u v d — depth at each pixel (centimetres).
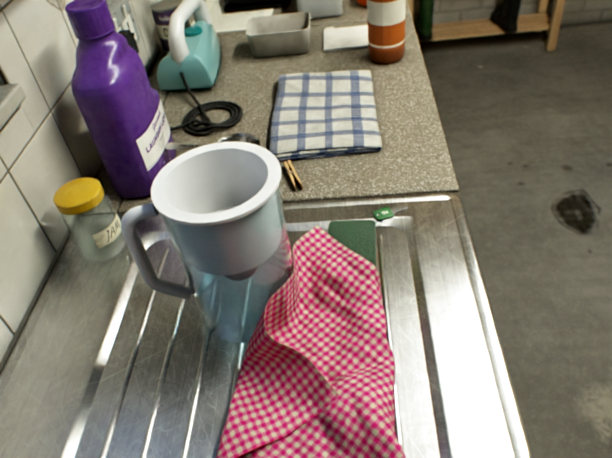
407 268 73.0
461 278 69.8
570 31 309.4
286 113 100.8
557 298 177.4
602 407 149.3
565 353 162.6
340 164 90.2
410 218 79.0
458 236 75.2
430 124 95.6
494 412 56.3
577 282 181.1
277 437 57.1
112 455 58.6
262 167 60.3
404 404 58.9
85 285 77.1
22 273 73.7
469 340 62.9
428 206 80.4
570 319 171.0
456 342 63.0
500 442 54.0
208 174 63.4
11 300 71.0
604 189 211.9
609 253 188.4
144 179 87.4
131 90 80.0
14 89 71.7
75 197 74.1
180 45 108.3
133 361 67.1
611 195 209.0
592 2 305.7
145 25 123.7
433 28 307.2
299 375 59.9
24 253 74.3
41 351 69.4
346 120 97.0
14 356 69.1
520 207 210.3
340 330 66.3
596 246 191.4
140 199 89.9
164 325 70.9
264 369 62.3
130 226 59.3
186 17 110.7
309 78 107.7
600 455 140.3
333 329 66.7
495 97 268.9
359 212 81.3
